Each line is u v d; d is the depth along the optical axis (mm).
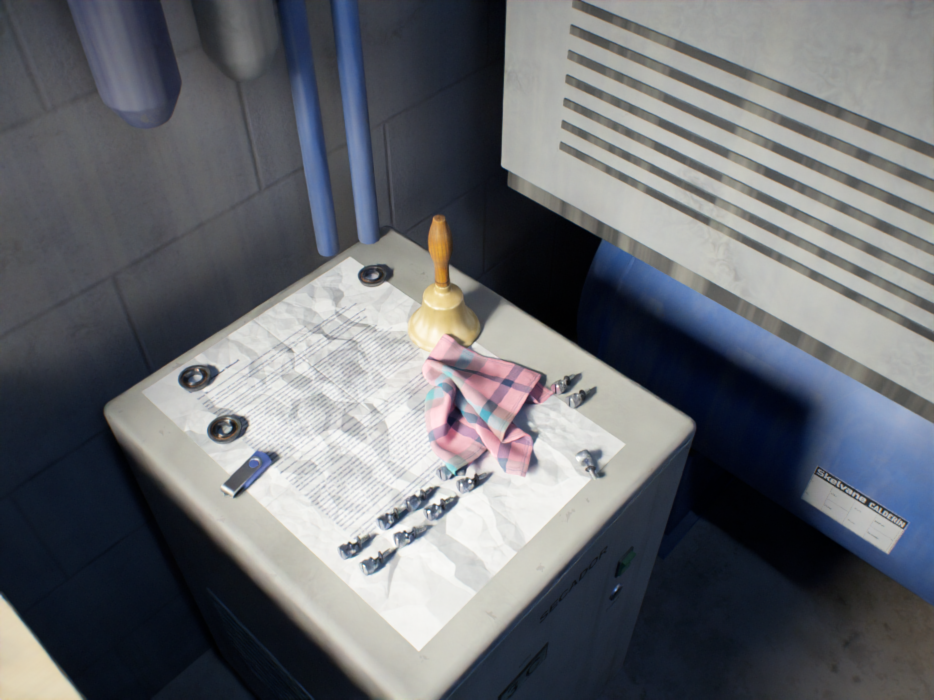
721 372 1242
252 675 1250
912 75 741
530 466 880
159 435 902
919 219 807
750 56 835
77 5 701
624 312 1317
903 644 1510
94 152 856
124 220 922
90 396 1010
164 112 787
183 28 860
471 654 751
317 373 960
